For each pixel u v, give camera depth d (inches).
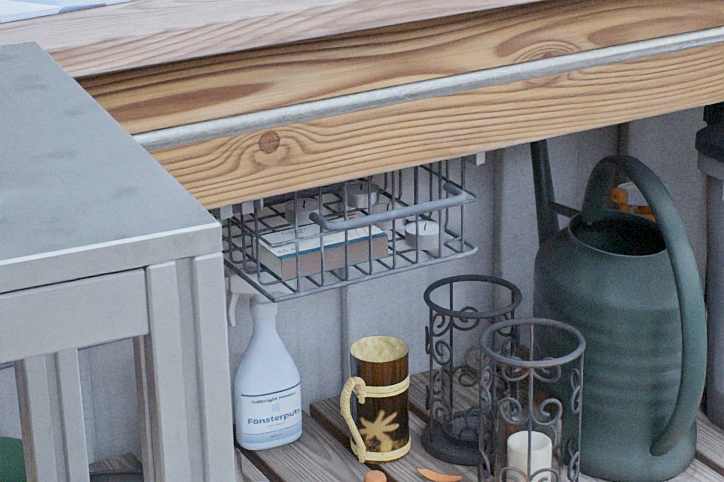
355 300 86.69
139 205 33.54
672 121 93.60
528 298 92.55
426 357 90.30
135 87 51.36
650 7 60.47
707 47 62.47
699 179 96.09
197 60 52.11
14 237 32.07
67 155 36.47
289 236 61.38
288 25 52.01
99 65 49.29
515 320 73.47
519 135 59.39
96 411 82.13
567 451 74.81
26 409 47.70
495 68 55.11
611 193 86.45
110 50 49.31
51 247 31.56
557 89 59.57
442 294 90.55
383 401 77.43
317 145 55.32
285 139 54.63
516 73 55.34
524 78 55.64
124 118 51.51
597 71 60.21
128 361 82.11
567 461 77.90
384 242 61.41
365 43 54.96
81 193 34.25
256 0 52.91
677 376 74.90
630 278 74.00
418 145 57.35
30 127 38.35
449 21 56.33
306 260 59.95
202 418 34.00
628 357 74.22
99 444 82.83
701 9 61.71
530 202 90.39
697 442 80.03
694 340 71.16
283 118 51.45
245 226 59.46
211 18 50.93
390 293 87.68
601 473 76.71
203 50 50.83
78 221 32.79
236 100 53.26
